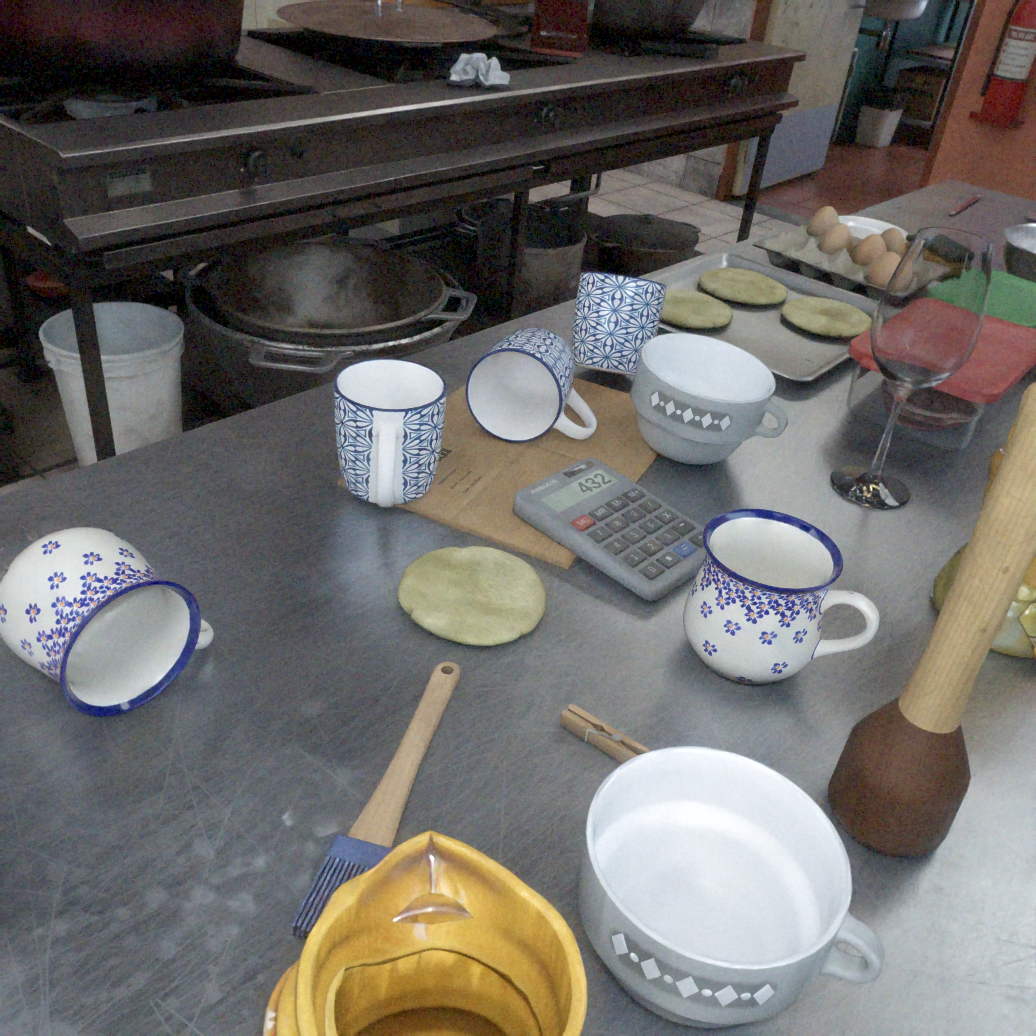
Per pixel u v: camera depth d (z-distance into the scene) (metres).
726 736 0.635
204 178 1.938
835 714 0.660
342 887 0.338
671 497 0.863
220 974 0.478
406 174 2.244
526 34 3.080
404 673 0.656
